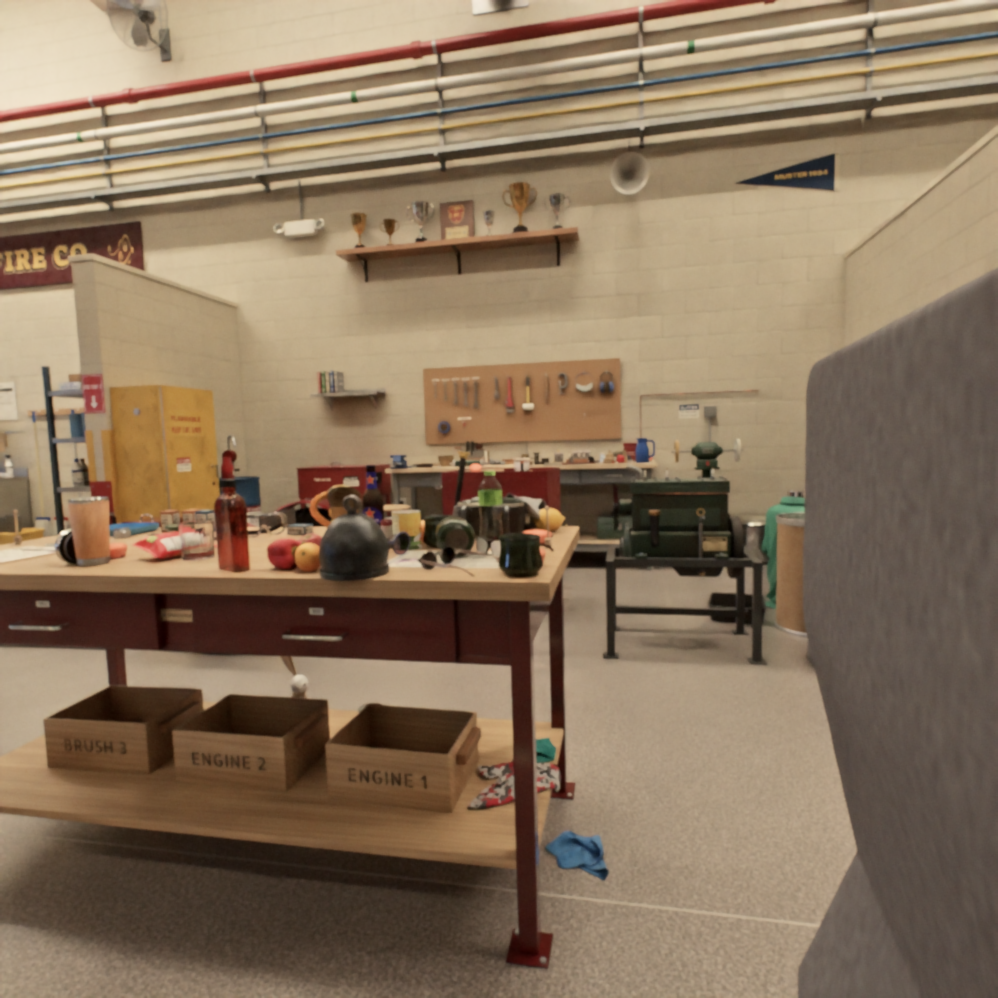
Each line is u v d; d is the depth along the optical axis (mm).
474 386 6105
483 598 1292
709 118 5273
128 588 1461
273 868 1724
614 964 1376
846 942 748
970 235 3442
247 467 6698
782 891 1580
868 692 525
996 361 313
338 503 1959
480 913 1537
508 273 5962
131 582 1458
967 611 345
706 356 5682
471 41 5656
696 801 1979
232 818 1582
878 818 594
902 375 440
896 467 455
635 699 2761
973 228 3412
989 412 321
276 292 6445
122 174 6666
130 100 6385
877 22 5050
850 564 574
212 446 5429
